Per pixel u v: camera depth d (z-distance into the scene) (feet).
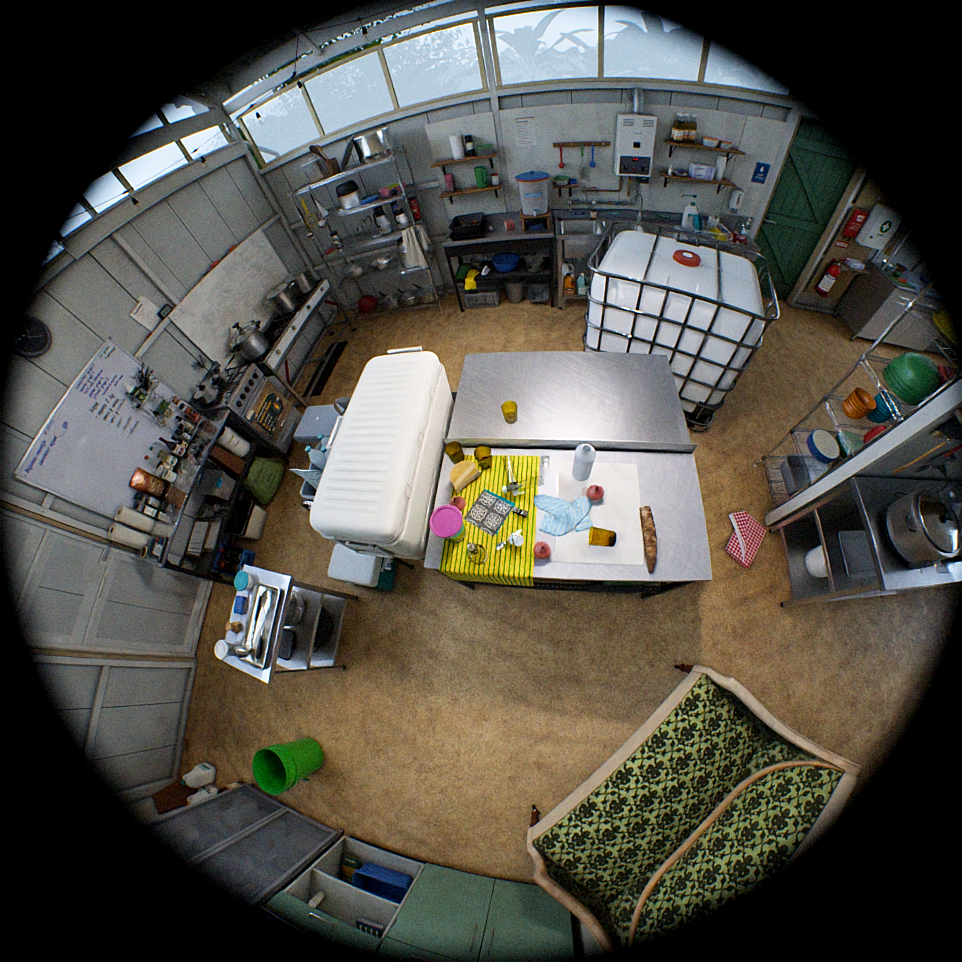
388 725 5.710
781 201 6.481
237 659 4.354
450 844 4.310
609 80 4.873
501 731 5.398
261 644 4.432
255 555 8.202
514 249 9.030
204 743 5.664
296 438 8.224
